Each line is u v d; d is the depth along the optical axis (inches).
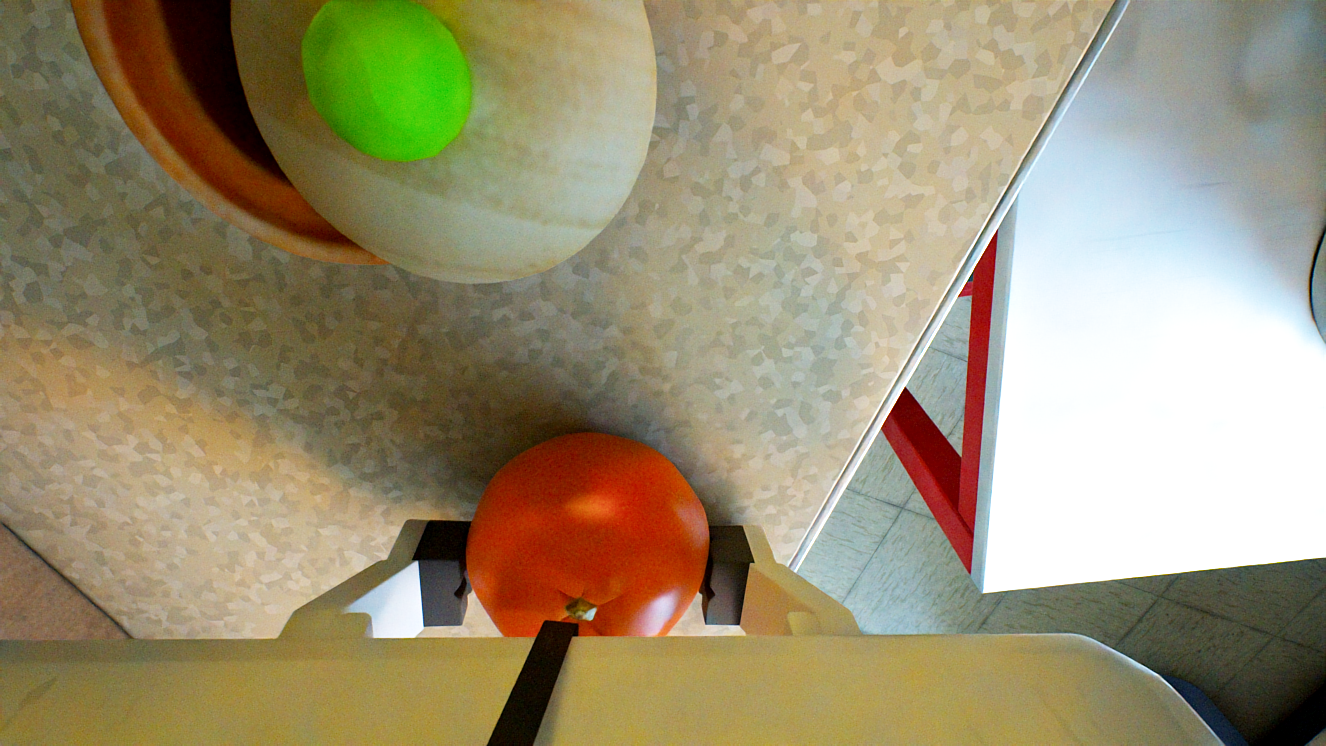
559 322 5.67
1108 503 14.76
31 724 3.38
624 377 5.89
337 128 2.44
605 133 3.04
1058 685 4.27
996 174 5.19
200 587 6.84
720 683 4.03
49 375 5.82
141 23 3.26
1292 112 11.35
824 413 6.07
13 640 3.90
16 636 6.15
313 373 5.84
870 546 51.41
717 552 5.85
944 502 17.61
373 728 3.54
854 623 5.08
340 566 6.75
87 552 6.64
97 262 5.40
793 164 5.14
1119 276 12.54
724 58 4.82
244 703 3.61
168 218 5.26
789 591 5.39
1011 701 4.12
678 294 5.57
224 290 5.51
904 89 4.93
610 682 3.96
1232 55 10.96
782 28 4.75
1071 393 13.58
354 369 5.83
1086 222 12.10
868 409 6.06
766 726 3.78
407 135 2.44
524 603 5.11
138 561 6.69
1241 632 55.74
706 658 4.20
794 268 5.49
